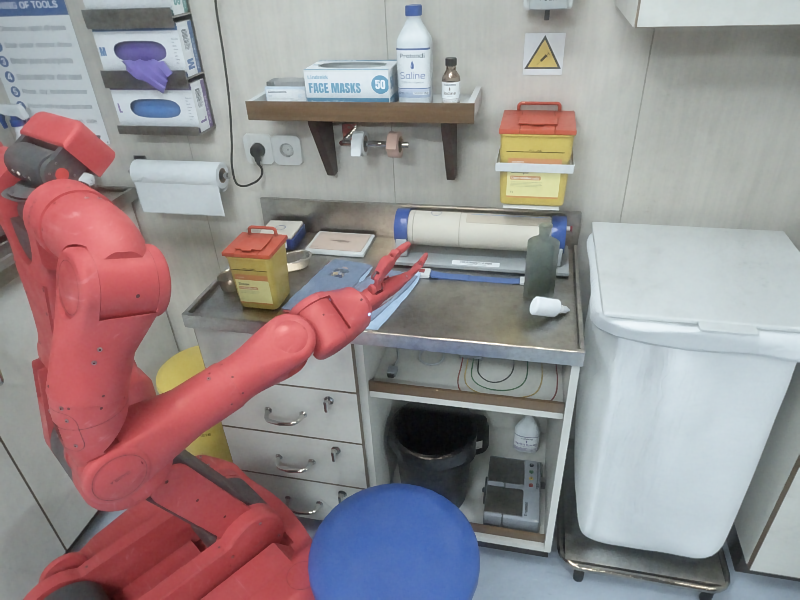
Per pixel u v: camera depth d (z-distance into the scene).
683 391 1.190
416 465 1.530
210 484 1.169
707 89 1.290
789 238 1.427
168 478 1.086
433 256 1.504
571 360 1.161
